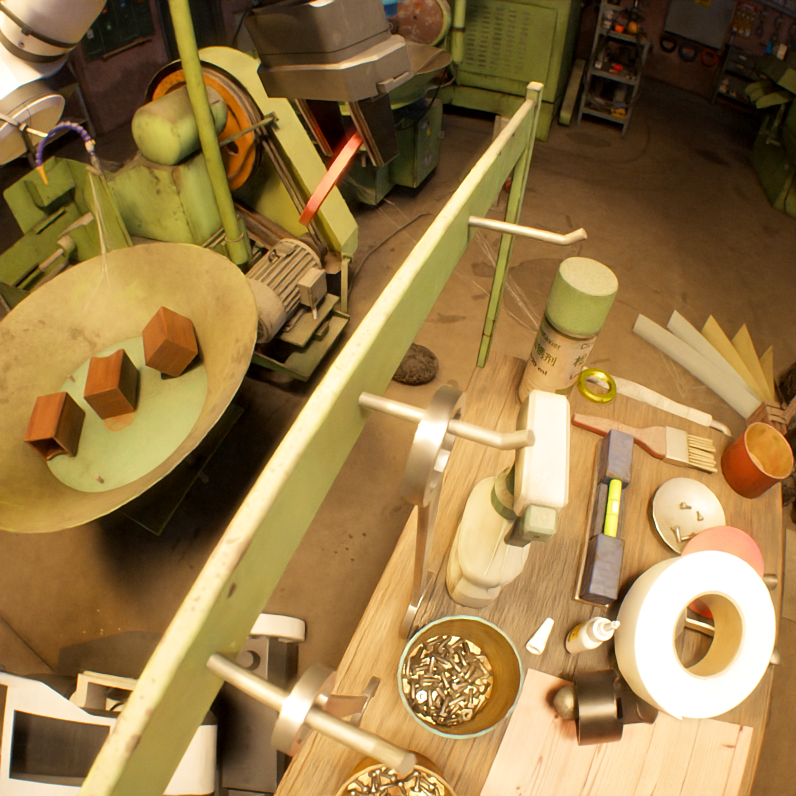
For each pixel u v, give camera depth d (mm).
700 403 1556
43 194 1323
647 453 526
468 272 1957
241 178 1280
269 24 210
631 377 1624
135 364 855
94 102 3053
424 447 148
